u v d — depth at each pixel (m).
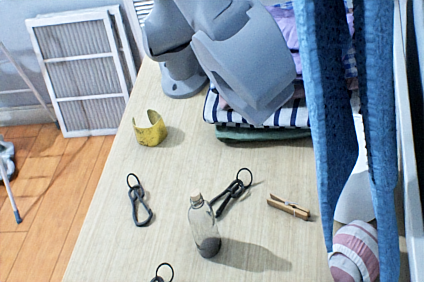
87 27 2.352
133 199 0.932
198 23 0.656
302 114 0.915
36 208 2.385
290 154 0.923
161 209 0.913
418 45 0.885
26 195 2.455
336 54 0.405
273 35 0.627
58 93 2.551
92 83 2.488
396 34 0.909
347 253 0.707
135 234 0.892
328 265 0.770
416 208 0.684
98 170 2.447
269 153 0.936
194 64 1.090
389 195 0.379
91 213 0.947
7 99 2.743
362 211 0.779
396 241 0.417
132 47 2.419
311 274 0.767
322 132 0.353
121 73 2.413
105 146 2.543
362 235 0.713
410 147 0.748
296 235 0.815
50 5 2.374
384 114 0.340
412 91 1.028
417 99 0.933
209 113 0.965
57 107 2.576
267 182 0.895
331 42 0.392
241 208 0.873
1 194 2.499
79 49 2.405
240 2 0.648
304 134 0.925
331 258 0.731
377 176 0.353
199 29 0.666
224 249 0.830
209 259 0.825
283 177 0.894
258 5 0.647
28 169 2.568
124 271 0.849
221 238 0.844
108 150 2.520
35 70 2.601
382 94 0.329
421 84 0.857
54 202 2.382
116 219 0.924
